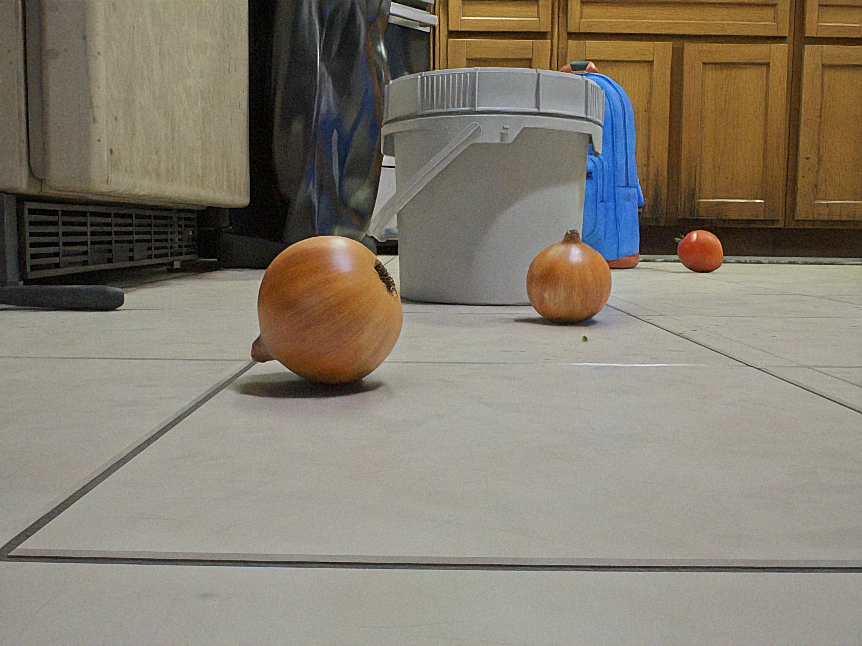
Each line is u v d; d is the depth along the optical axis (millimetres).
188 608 174
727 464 288
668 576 193
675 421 353
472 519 230
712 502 247
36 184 869
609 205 1797
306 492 252
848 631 166
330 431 329
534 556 204
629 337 637
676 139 2661
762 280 1451
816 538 218
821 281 1443
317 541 213
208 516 230
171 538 213
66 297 788
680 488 260
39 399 383
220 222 1549
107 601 177
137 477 265
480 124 847
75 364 482
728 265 2137
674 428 341
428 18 2529
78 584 185
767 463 289
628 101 1843
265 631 165
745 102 2633
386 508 239
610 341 612
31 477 263
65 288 790
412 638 163
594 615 173
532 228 884
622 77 2628
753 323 746
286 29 1504
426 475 272
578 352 554
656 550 209
